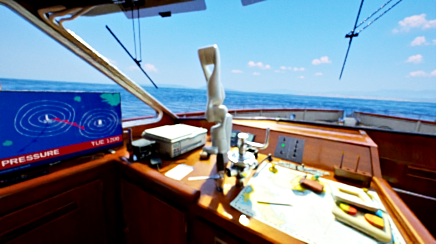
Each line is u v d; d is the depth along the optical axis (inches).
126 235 39.06
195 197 26.77
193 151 47.51
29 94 30.38
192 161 40.94
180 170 36.03
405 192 45.31
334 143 44.28
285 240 20.34
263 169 38.84
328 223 23.46
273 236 20.81
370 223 22.46
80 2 31.52
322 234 21.53
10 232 26.84
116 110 44.31
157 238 32.32
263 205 26.42
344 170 35.74
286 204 26.71
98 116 40.74
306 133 50.30
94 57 43.62
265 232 21.34
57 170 33.25
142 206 33.56
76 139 37.46
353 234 21.82
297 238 20.70
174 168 36.77
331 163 40.98
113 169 38.82
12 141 29.35
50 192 29.52
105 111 41.97
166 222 30.04
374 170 36.83
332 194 27.90
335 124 52.83
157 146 43.69
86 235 34.87
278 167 40.35
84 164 34.07
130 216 36.75
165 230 30.55
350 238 21.17
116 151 44.35
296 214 24.86
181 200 28.38
